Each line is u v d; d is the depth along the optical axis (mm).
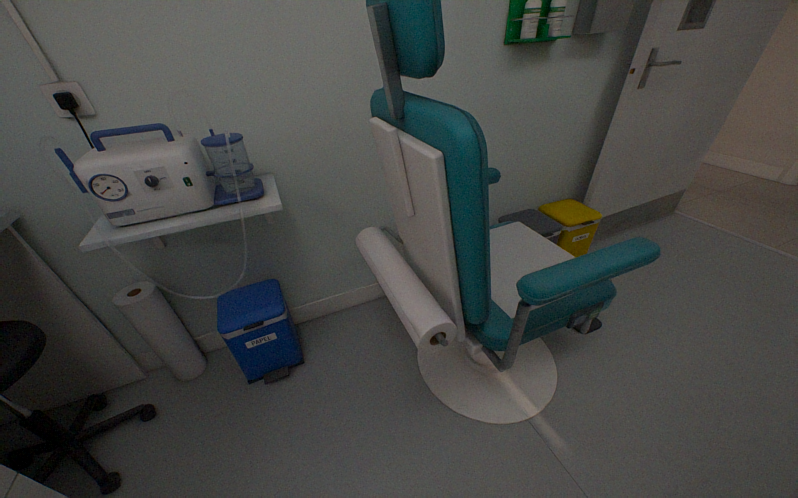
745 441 1048
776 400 1152
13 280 981
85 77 834
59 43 785
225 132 852
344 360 1390
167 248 1153
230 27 890
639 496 943
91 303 1156
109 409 1258
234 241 1235
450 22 1103
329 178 1243
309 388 1288
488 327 850
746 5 1434
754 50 1638
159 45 855
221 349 1475
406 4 473
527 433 1104
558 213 1655
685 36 1380
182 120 964
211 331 1423
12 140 846
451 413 1175
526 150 1552
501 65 1261
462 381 1255
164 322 1171
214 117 991
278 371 1316
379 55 569
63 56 799
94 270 1099
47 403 1254
